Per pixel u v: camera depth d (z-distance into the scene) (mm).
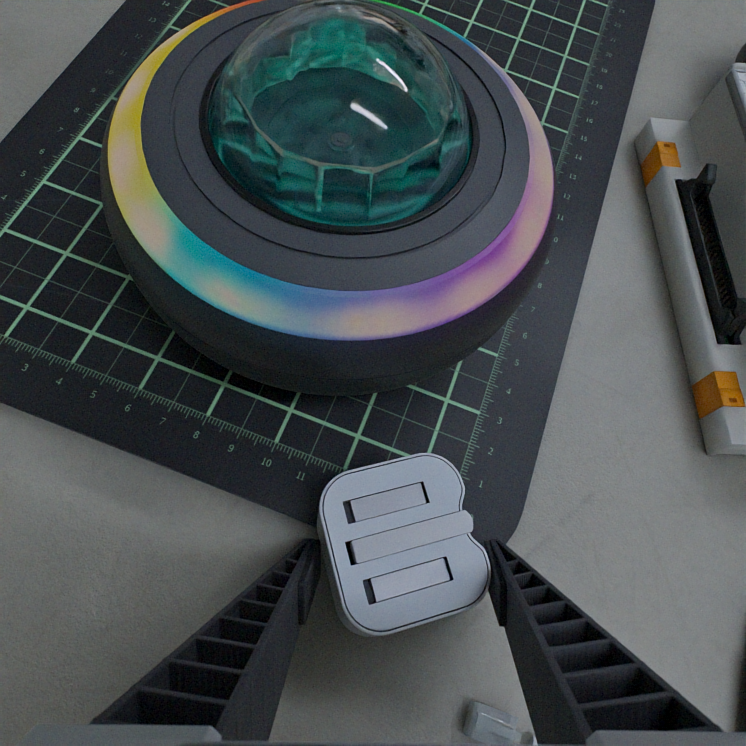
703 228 259
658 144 281
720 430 231
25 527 195
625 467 231
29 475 202
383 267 165
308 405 221
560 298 254
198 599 194
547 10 329
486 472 219
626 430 237
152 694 107
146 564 196
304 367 170
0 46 274
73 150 252
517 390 234
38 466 204
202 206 165
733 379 235
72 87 265
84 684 180
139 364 219
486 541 194
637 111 311
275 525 206
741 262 251
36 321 220
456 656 197
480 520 212
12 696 177
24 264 229
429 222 172
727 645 209
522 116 197
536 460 228
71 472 204
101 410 210
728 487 233
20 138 251
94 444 209
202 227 163
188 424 212
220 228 163
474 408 229
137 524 200
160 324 226
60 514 198
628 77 315
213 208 166
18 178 243
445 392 230
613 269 268
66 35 282
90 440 209
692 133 288
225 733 97
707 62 334
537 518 219
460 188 177
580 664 124
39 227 236
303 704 186
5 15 282
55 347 217
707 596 215
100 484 204
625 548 218
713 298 246
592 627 133
